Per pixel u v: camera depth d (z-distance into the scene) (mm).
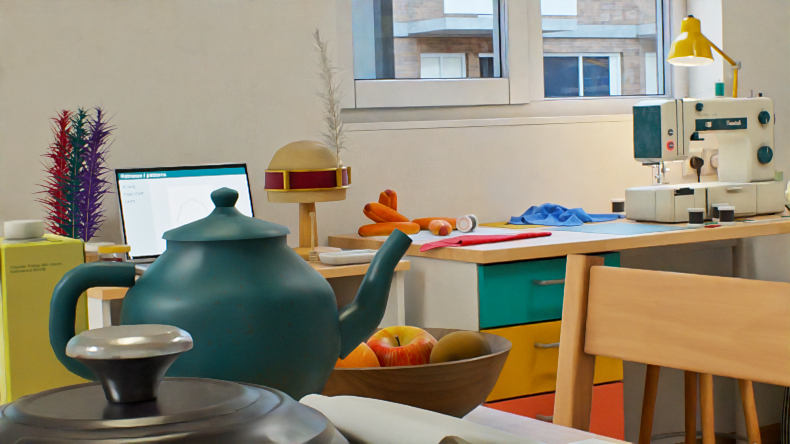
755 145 3738
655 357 1557
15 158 3135
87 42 3212
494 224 3731
